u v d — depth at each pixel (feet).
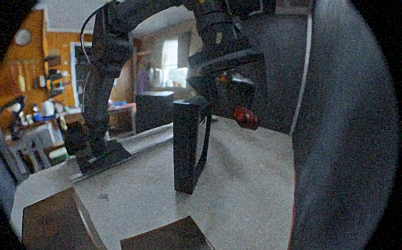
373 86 0.275
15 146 1.782
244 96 1.467
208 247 0.450
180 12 5.287
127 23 0.679
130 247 0.410
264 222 0.807
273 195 1.064
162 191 1.096
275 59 2.370
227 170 1.440
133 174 1.260
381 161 0.204
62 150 4.424
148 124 4.926
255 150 1.912
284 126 2.699
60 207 0.481
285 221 0.787
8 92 2.410
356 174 0.316
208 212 0.919
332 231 0.318
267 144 2.133
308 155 1.101
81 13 3.809
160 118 4.790
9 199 0.485
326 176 0.590
